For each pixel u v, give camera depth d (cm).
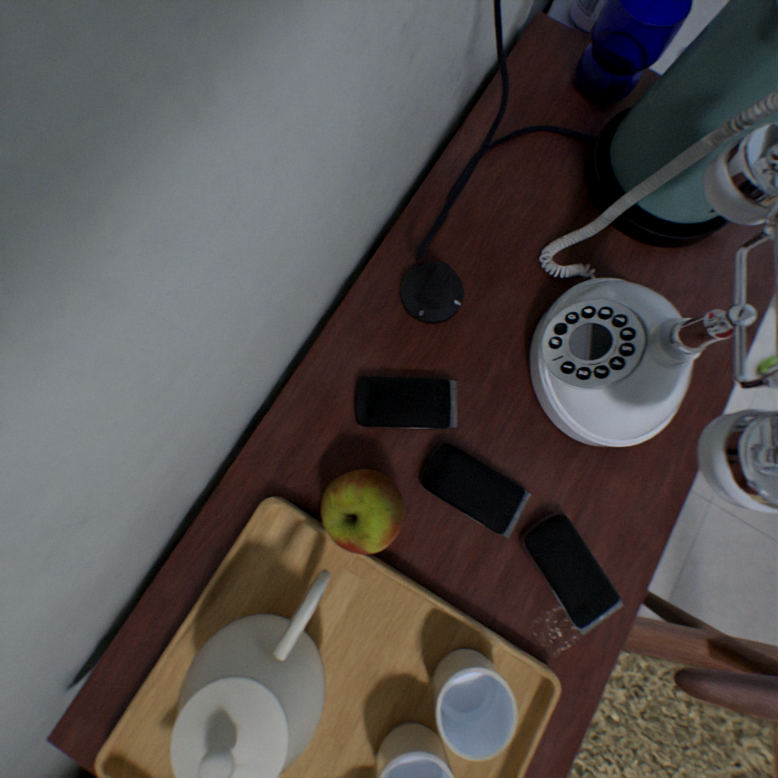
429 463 39.6
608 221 41.5
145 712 35.2
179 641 35.2
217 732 25.8
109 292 17.9
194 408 31.1
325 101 24.7
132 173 15.8
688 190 39.9
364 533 33.3
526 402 42.6
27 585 24.2
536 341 41.8
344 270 45.5
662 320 35.3
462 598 38.6
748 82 31.3
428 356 43.1
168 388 26.3
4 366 15.4
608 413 36.9
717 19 33.1
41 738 39.8
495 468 41.1
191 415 31.2
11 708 30.8
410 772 34.7
